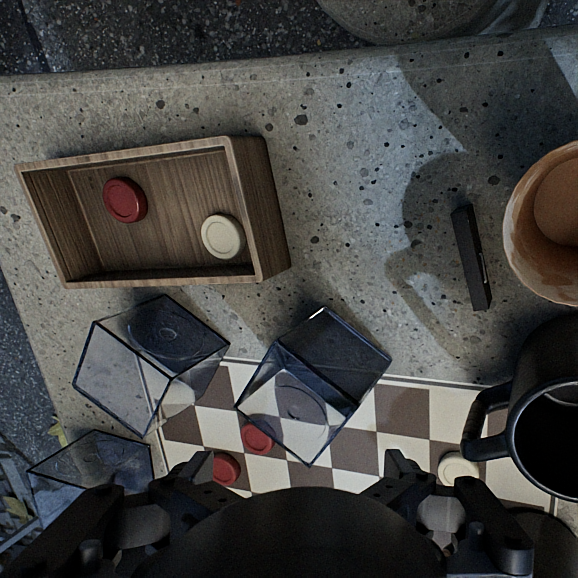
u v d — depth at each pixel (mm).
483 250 336
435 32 560
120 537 161
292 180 359
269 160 357
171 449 521
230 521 93
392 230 350
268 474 490
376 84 316
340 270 376
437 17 550
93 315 478
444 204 332
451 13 545
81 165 370
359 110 325
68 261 411
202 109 360
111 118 386
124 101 377
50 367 527
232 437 485
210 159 368
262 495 102
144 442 530
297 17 1006
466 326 362
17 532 1793
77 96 388
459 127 310
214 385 465
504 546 136
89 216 425
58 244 404
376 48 315
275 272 364
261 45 1050
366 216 352
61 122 402
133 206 393
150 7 1093
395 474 205
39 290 486
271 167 360
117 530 160
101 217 421
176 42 1105
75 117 396
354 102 324
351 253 367
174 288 434
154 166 385
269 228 356
